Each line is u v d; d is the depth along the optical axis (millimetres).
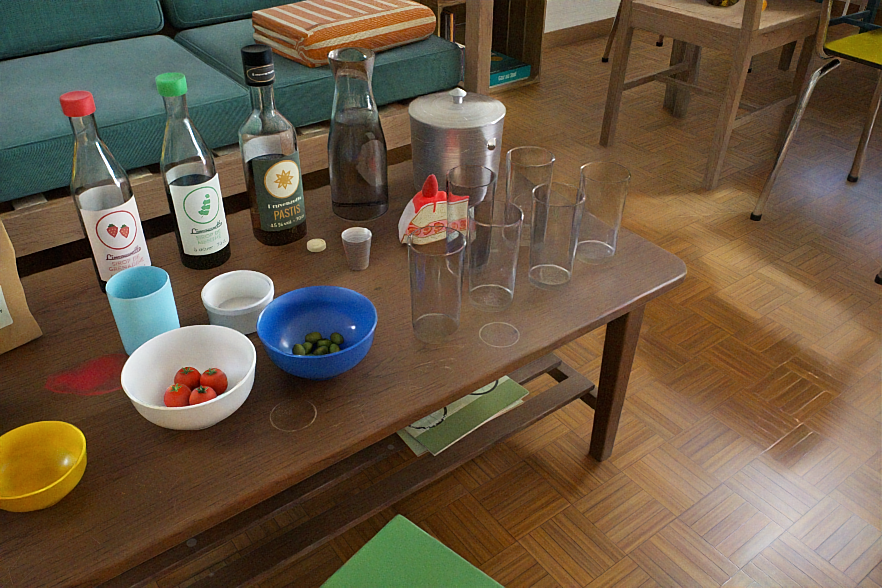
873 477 1287
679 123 2578
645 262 1102
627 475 1287
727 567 1139
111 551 689
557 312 999
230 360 866
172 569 979
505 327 971
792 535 1188
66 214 1526
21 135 1464
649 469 1298
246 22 2109
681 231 1972
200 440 804
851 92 2841
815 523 1207
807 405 1433
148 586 1106
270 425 823
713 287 1758
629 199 2117
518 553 1157
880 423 1394
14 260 879
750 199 2122
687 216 2038
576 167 2285
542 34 2806
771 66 3086
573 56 3174
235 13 2109
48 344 936
